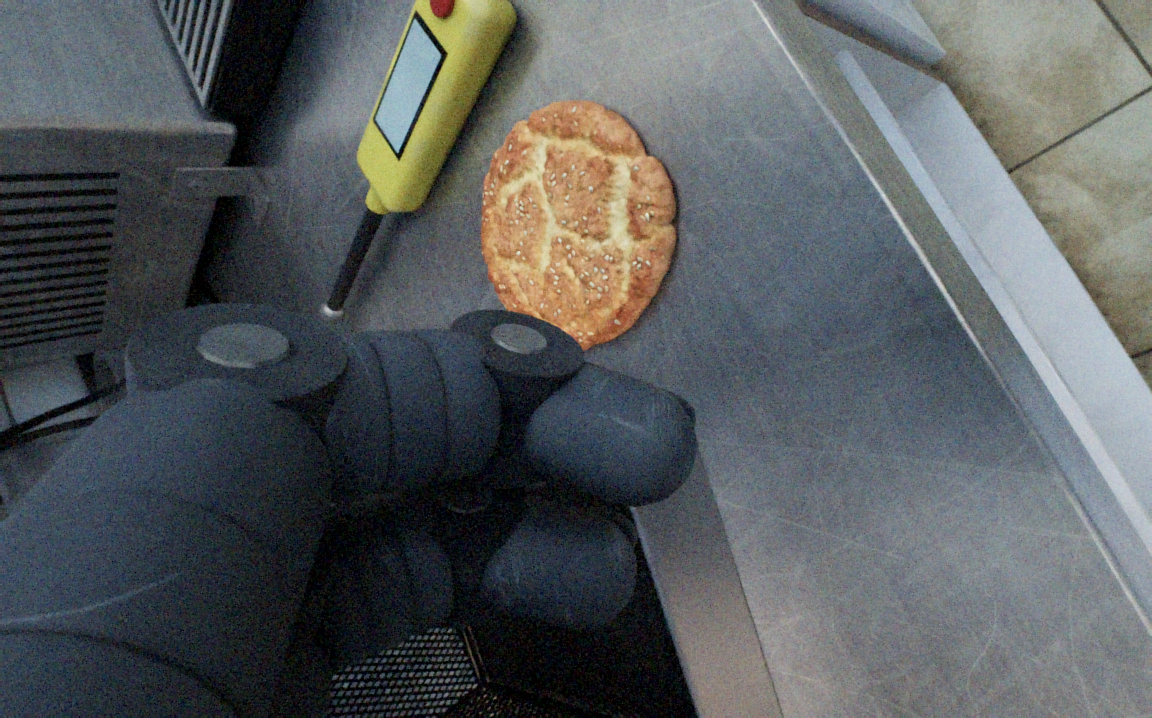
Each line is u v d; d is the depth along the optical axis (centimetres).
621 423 8.2
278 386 6.2
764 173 18.2
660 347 22.3
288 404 6.1
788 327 18.9
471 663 35.6
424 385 7.4
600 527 9.4
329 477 6.4
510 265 25.2
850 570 19.4
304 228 38.6
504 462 8.6
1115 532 15.7
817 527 19.8
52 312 44.9
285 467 5.5
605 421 8.2
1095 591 15.0
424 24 23.4
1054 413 17.1
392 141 26.4
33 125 30.6
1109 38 75.0
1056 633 15.8
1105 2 74.3
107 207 38.0
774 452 20.2
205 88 35.1
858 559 19.1
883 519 18.3
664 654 25.9
